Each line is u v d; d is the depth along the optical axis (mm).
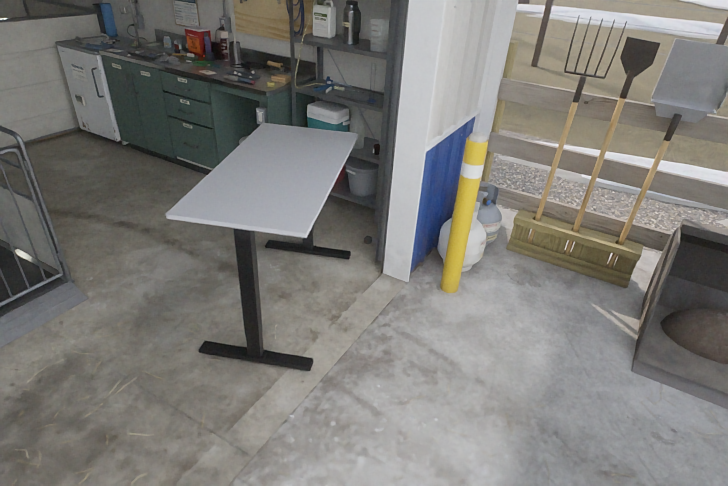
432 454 2120
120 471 1978
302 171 2445
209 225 3597
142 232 3466
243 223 1990
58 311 2722
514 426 2267
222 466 2019
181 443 2096
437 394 2397
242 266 2173
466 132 3216
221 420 2203
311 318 2808
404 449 2133
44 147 4588
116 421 2170
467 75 2924
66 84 4715
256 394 2334
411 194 2826
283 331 2705
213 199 2146
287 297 2954
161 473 1980
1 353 2462
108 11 4573
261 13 3846
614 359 2674
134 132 4422
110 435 2111
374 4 3371
